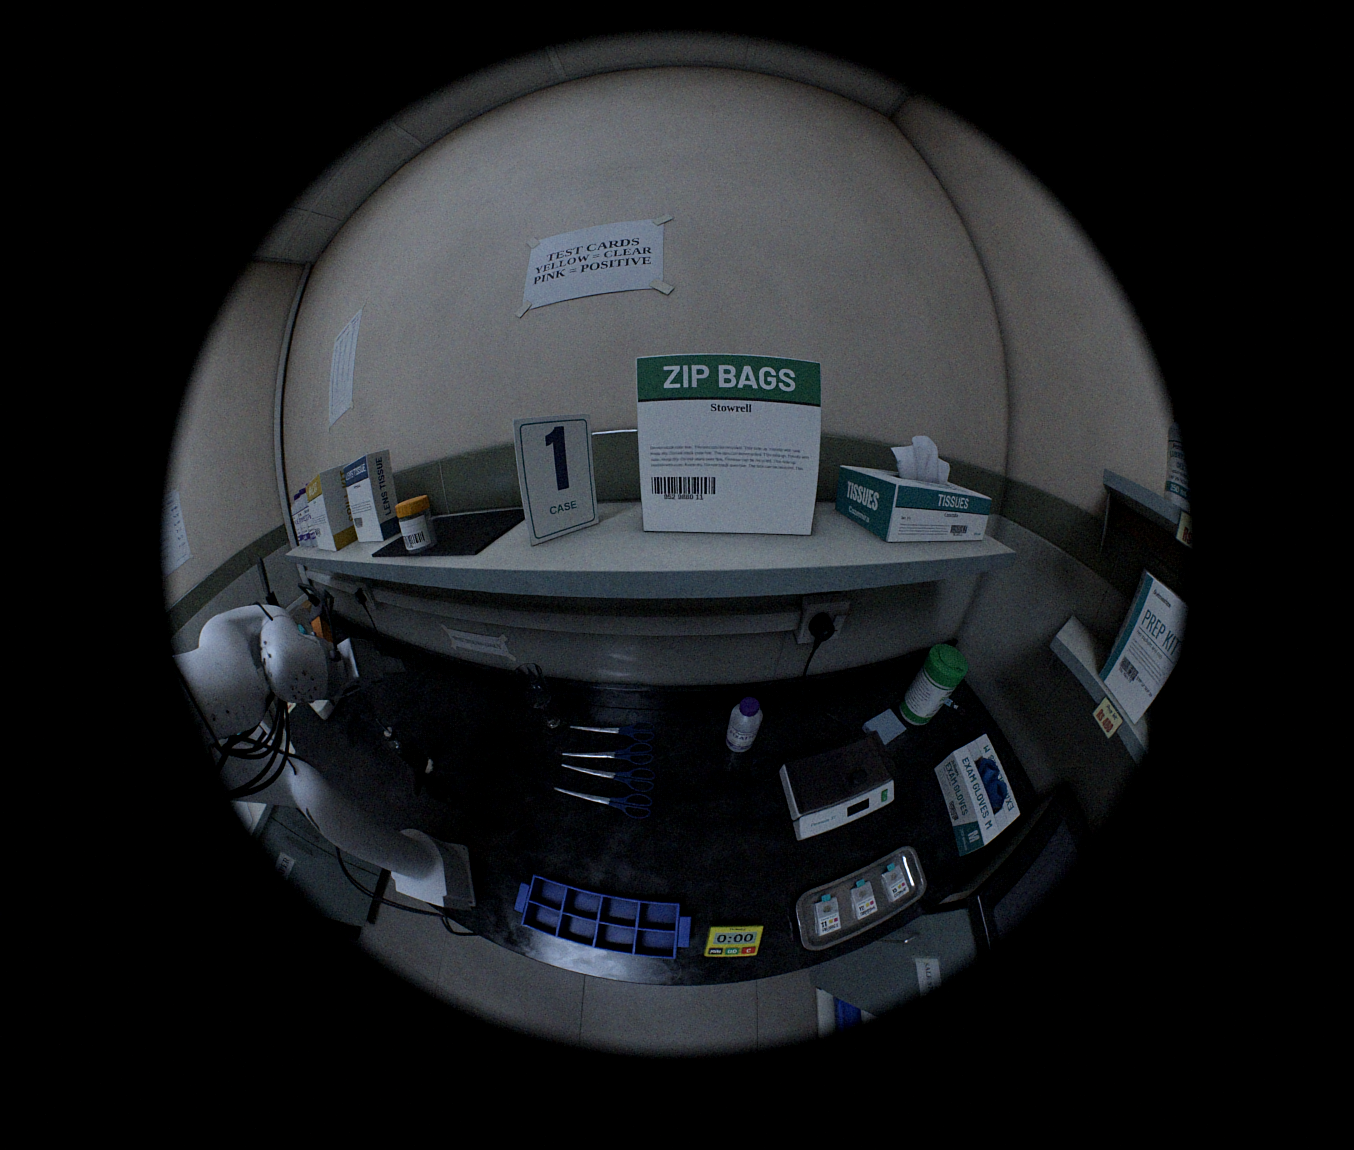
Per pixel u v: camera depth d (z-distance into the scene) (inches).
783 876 6.96
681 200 7.56
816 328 11.05
